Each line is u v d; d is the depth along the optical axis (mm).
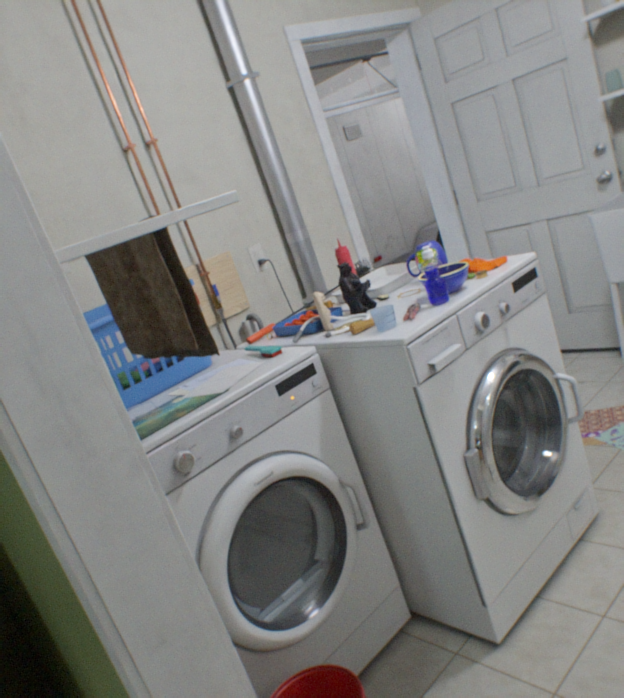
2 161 941
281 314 2903
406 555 1944
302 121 3004
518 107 3290
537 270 1966
